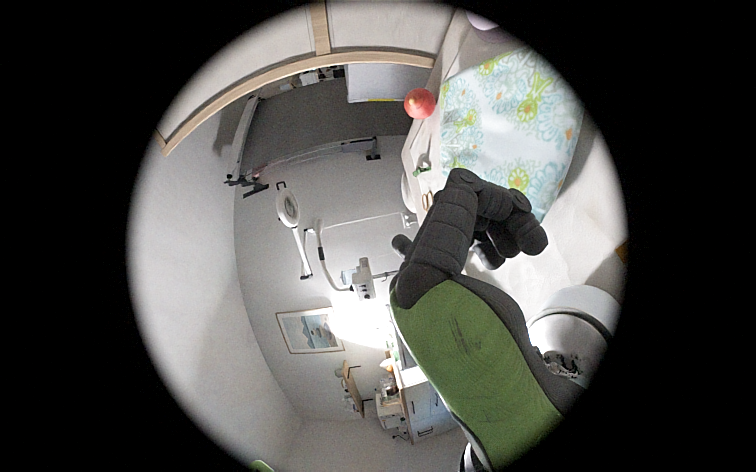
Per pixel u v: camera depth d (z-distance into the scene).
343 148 1.082
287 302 1.205
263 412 0.681
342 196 1.292
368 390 1.231
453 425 0.792
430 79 0.177
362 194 1.310
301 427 0.964
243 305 1.127
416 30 0.116
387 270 1.304
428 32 0.117
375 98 0.674
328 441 0.814
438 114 0.211
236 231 1.169
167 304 0.316
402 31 0.121
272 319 1.178
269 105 0.991
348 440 0.854
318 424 1.064
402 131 1.104
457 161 0.178
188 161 0.485
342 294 1.259
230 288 1.004
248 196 1.196
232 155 0.843
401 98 0.690
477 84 0.080
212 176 0.808
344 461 0.560
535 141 0.058
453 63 0.106
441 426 0.780
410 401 0.768
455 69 0.112
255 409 0.625
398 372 0.943
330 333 1.222
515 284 0.146
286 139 1.005
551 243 0.089
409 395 0.770
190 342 0.402
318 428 0.997
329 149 1.297
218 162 0.854
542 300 0.101
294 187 1.252
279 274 1.209
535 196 0.078
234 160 0.845
